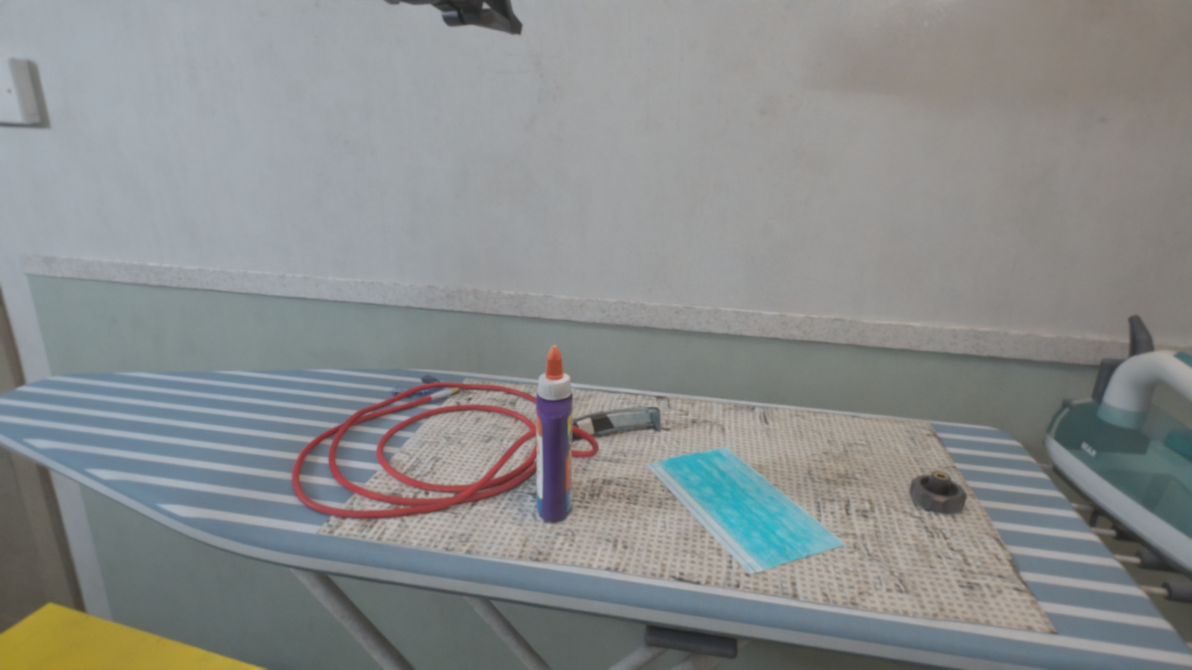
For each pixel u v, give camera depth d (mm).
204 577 1168
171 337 1025
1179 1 667
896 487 638
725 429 742
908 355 823
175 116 911
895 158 759
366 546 536
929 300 799
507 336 918
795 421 764
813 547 546
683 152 801
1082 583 516
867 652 466
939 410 837
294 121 881
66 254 1015
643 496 612
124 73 906
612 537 553
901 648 460
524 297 888
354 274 933
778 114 768
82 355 1068
